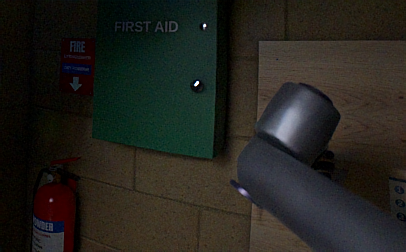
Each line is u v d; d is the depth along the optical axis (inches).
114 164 41.14
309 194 8.91
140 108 34.26
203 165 35.37
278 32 33.52
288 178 9.95
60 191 39.44
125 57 36.10
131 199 39.11
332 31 30.64
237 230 32.09
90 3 46.81
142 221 37.84
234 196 32.96
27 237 46.88
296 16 32.76
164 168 37.66
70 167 44.53
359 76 28.07
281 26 33.44
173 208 36.18
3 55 46.40
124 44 36.40
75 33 47.40
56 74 48.16
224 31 34.50
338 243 7.48
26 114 49.55
